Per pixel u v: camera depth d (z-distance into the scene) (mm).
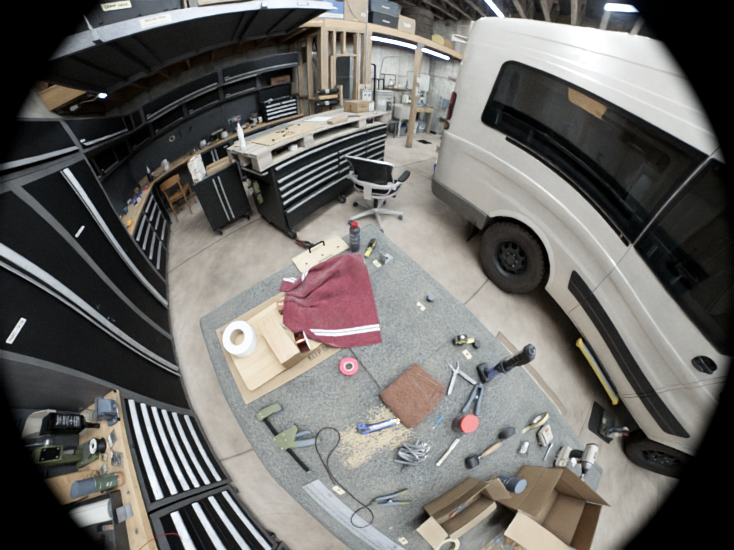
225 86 1912
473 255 2302
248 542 337
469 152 1532
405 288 1065
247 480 881
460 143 1549
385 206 2770
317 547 517
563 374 1353
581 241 976
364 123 2142
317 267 1022
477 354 853
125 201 1526
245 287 1977
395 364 836
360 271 1033
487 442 591
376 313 971
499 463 506
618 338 712
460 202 1930
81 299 363
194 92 1469
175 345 1513
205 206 2009
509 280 1858
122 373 538
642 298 480
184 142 2249
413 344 888
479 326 936
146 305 1218
